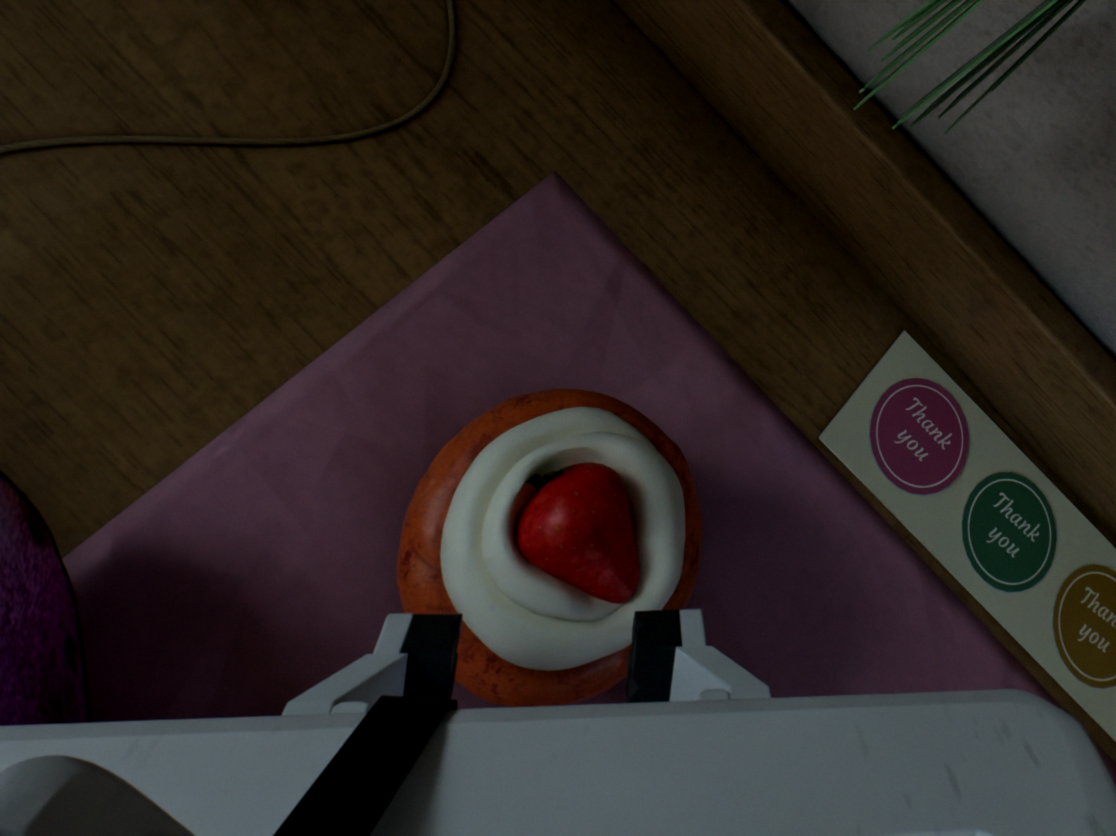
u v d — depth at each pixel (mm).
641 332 367
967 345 404
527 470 273
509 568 261
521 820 172
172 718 274
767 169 414
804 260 407
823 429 385
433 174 356
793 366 388
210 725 183
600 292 366
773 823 178
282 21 352
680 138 402
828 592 363
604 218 377
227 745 179
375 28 365
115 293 303
